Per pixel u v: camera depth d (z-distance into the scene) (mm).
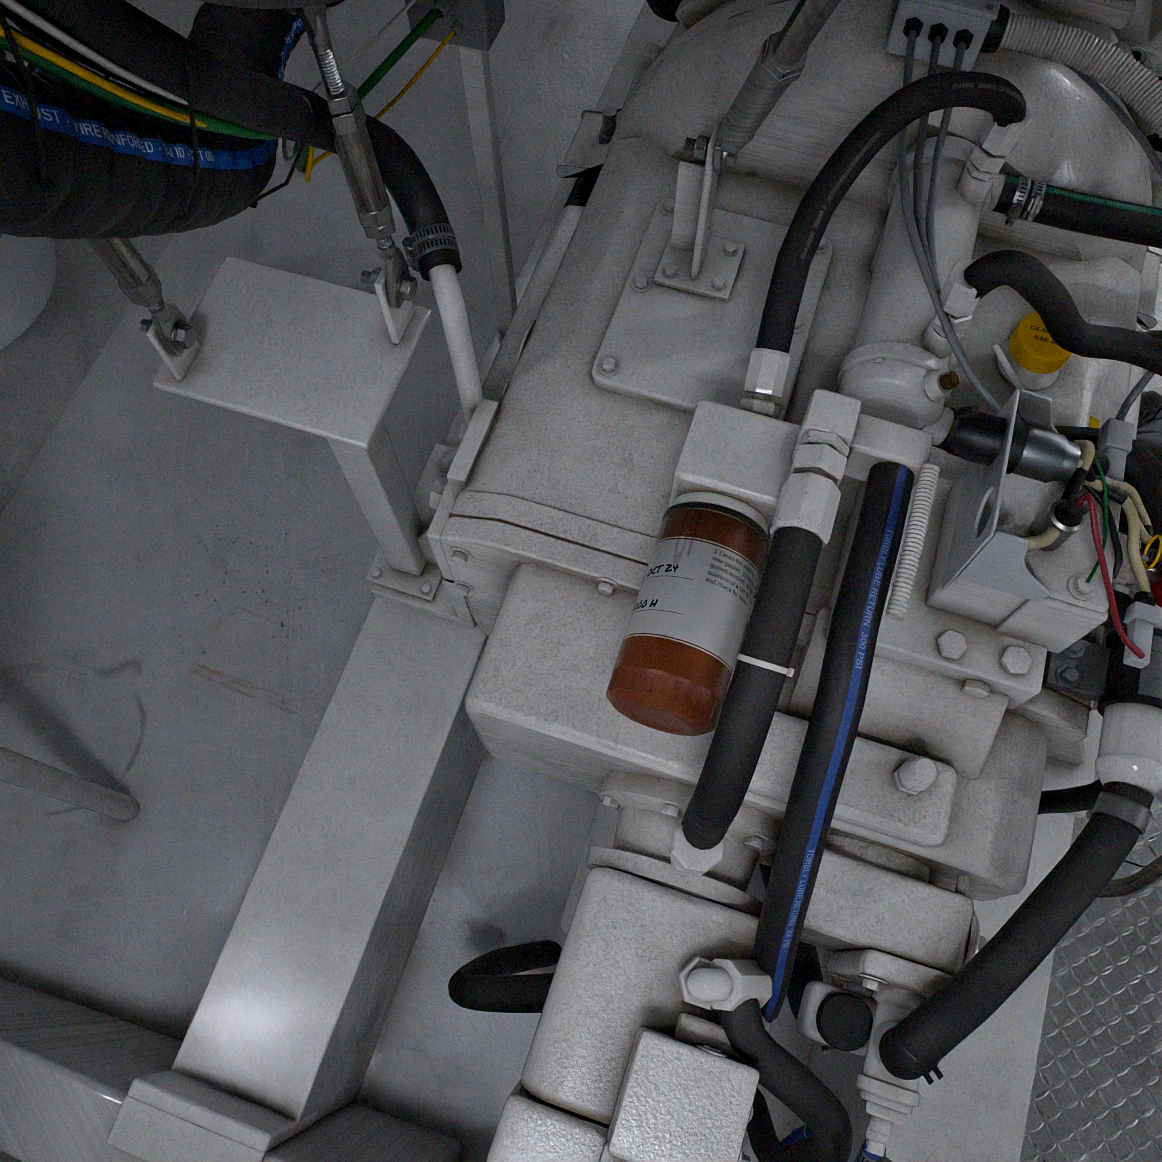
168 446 1815
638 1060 753
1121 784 816
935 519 889
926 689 863
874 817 835
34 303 1295
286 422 902
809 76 1005
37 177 473
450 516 988
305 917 1312
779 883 756
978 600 814
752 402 836
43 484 1739
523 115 2242
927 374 872
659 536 821
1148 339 842
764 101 672
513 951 1548
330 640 1784
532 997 1116
